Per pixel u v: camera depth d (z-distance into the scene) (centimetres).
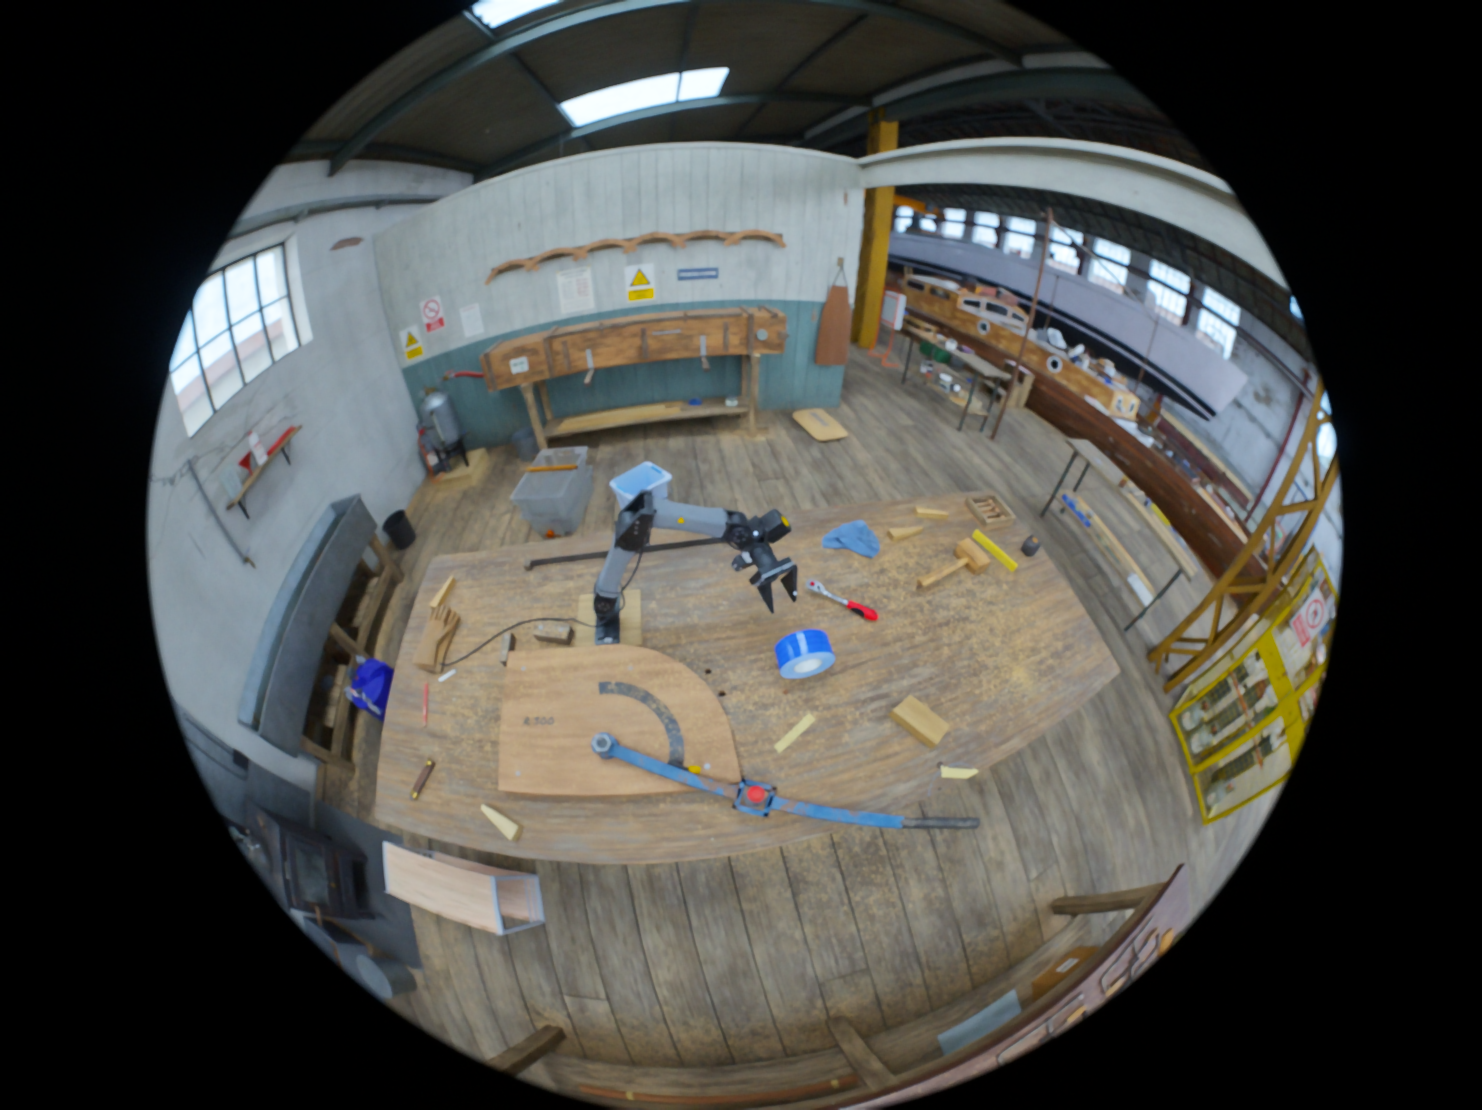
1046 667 93.1
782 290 295.8
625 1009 49.6
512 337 268.7
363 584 174.0
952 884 94.9
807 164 206.8
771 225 248.9
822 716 88.9
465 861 89.6
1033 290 887.2
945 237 1262.0
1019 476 321.9
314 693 106.4
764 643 104.9
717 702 87.5
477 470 299.1
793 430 354.9
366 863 60.5
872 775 76.4
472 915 54.0
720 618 110.7
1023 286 917.0
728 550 130.4
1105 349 760.9
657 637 105.2
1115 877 58.8
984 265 1021.8
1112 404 361.6
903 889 98.2
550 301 257.4
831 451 329.9
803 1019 49.5
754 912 95.9
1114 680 155.7
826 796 73.2
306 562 126.6
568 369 260.1
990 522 137.4
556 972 58.6
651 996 58.2
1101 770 115.2
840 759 80.1
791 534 136.5
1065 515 280.1
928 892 94.5
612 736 75.8
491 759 72.4
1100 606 201.5
